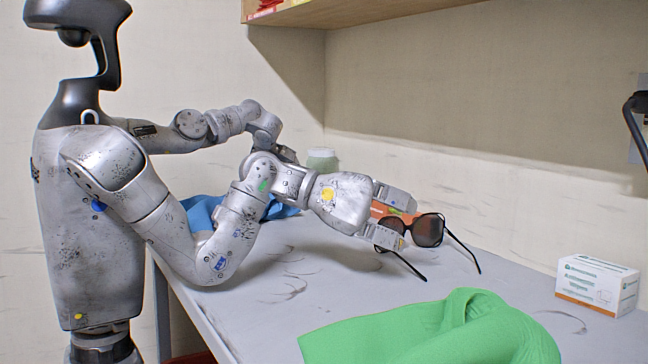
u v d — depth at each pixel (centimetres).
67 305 66.5
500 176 84.2
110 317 71.1
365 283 72.9
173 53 115.2
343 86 126.7
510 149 81.9
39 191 63.7
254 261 81.6
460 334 42.3
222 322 60.2
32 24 64.5
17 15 99.4
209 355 121.6
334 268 78.8
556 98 73.6
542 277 75.8
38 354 112.3
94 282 66.6
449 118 93.9
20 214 105.8
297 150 134.7
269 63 126.7
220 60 120.6
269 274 76.0
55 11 62.7
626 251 66.1
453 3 86.5
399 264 81.0
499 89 82.9
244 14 116.7
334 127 132.4
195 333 129.8
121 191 58.2
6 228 105.0
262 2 113.6
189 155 121.0
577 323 60.7
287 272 76.9
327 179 69.1
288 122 132.0
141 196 59.6
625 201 65.7
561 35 72.0
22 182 105.0
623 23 64.0
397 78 106.9
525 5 77.0
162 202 61.6
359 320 51.3
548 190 76.1
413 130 103.6
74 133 62.5
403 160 107.4
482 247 89.1
